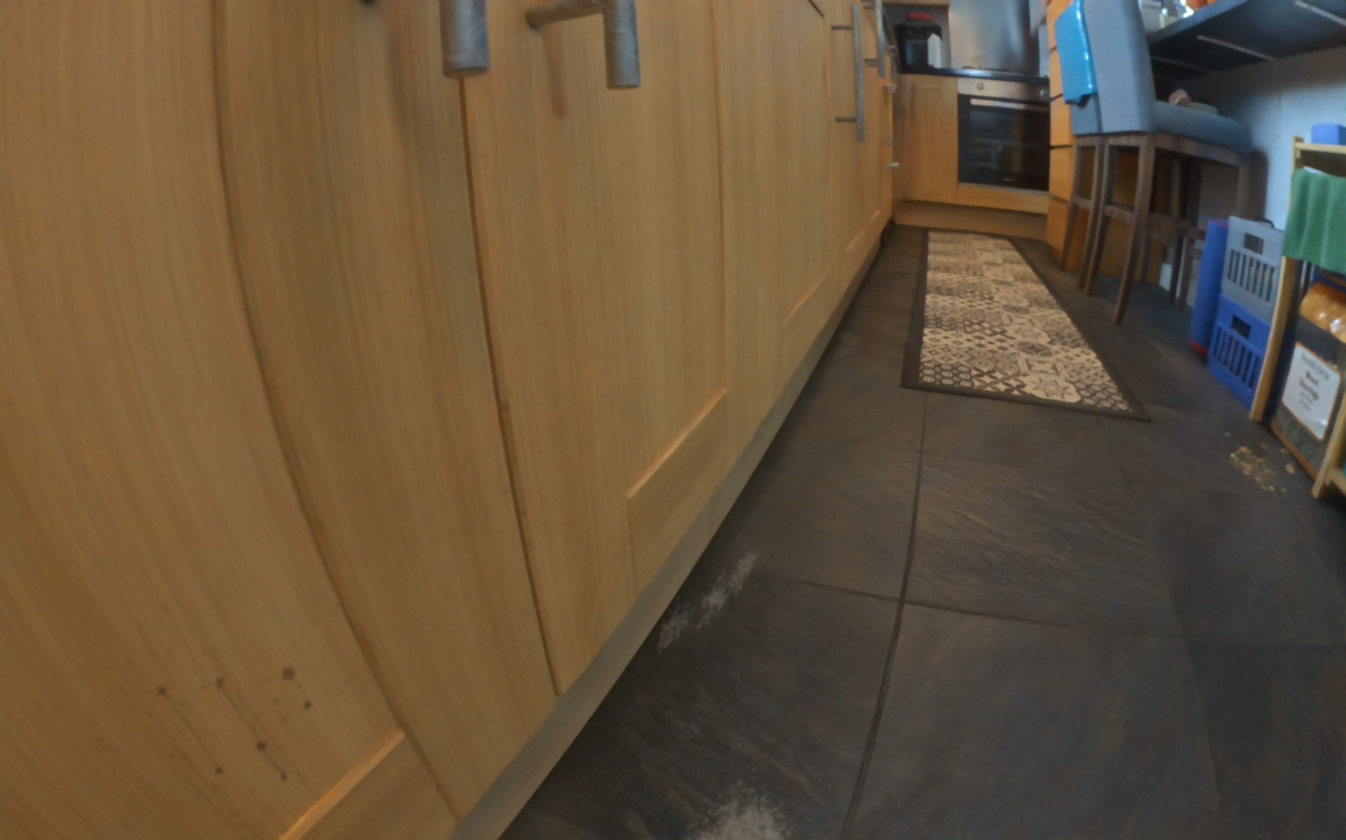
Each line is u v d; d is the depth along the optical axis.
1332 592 0.340
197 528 0.120
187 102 0.101
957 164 2.831
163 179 0.101
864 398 0.987
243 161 0.116
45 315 0.080
